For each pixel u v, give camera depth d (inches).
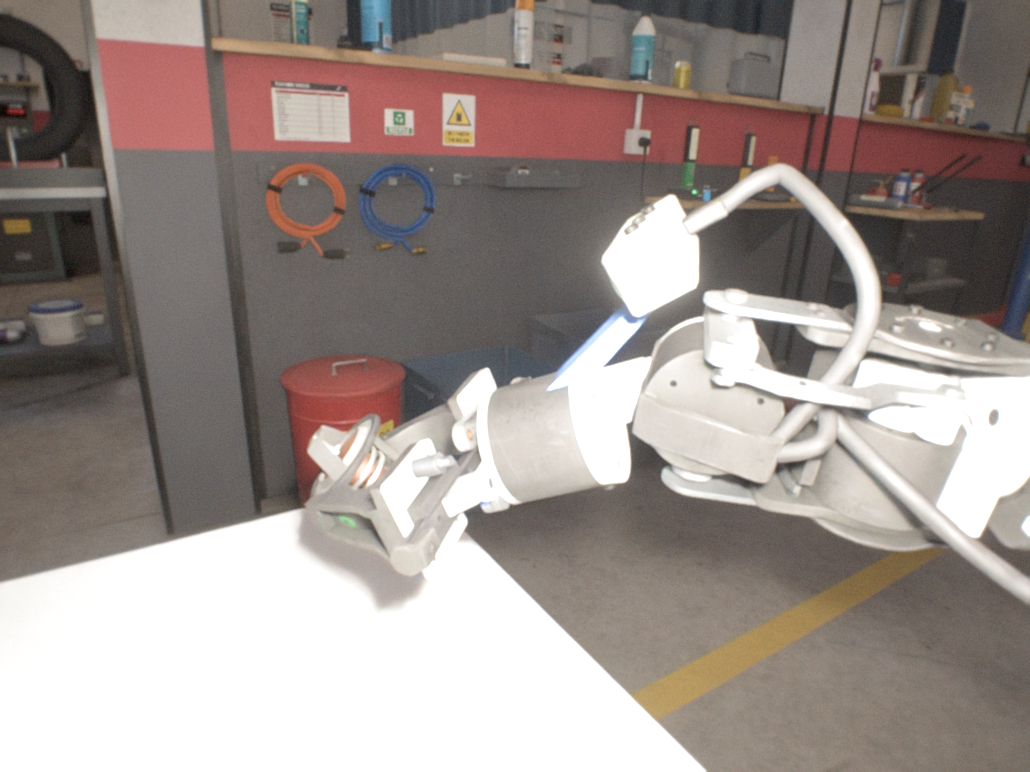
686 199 95.80
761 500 10.98
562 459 10.94
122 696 16.67
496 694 17.38
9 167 106.20
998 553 75.51
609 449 11.15
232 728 15.95
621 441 12.09
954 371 11.22
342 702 16.90
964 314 171.87
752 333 9.80
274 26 237.23
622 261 8.77
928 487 10.16
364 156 74.62
